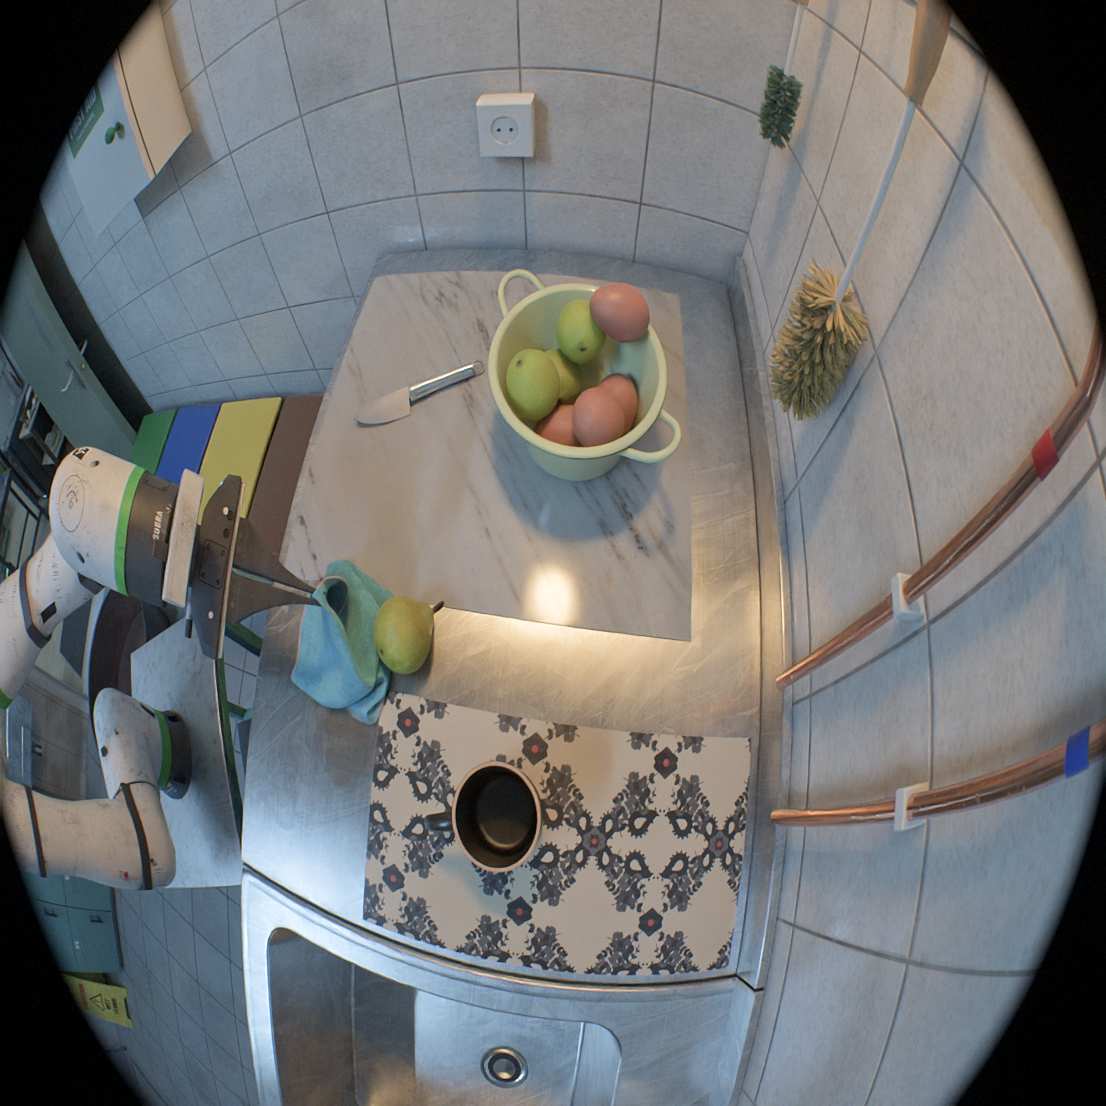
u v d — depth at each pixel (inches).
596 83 19.11
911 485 10.32
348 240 29.18
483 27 16.38
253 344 38.05
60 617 10.21
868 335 12.47
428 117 21.38
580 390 23.47
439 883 17.89
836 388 15.36
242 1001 38.94
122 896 39.29
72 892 23.71
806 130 14.52
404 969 16.55
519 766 19.58
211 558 13.90
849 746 12.76
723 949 16.56
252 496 38.17
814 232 15.88
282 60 15.25
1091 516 2.28
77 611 57.19
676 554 22.53
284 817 18.50
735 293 27.04
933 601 8.96
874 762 10.98
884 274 10.75
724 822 18.54
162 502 11.60
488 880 18.00
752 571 22.30
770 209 20.91
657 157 22.53
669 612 21.67
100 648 47.89
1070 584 3.10
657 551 22.59
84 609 57.52
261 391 44.52
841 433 15.08
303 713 20.20
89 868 9.30
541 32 16.64
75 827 9.18
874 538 12.58
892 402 11.25
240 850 23.90
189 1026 33.53
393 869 17.99
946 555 7.51
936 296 7.93
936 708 8.21
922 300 8.73
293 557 22.63
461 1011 25.07
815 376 14.30
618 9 14.85
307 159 22.54
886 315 11.05
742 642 21.22
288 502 37.32
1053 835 2.24
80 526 8.42
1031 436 4.49
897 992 6.06
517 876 18.07
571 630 21.54
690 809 18.82
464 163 24.38
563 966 16.71
